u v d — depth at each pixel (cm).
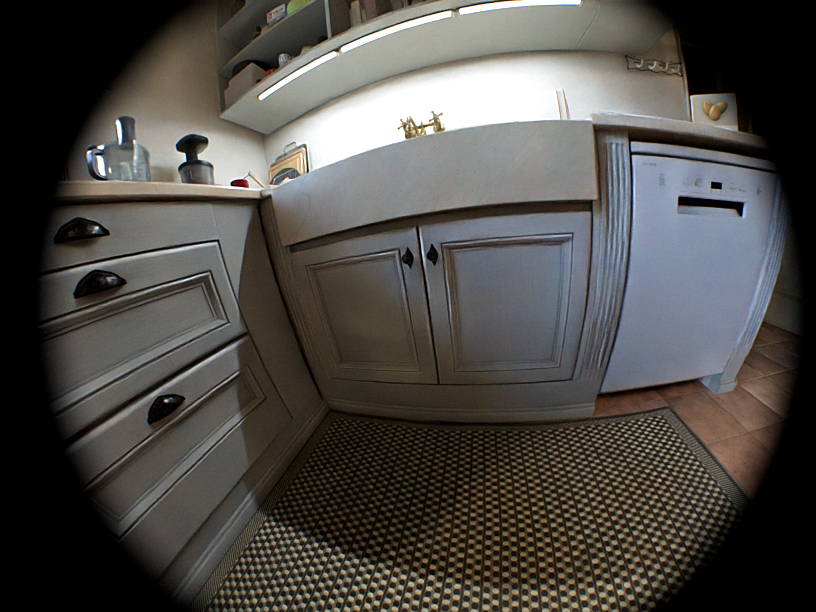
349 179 46.0
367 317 64.2
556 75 64.7
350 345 69.9
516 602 20.9
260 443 48.2
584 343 51.6
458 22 49.5
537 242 46.1
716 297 35.8
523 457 51.6
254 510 40.1
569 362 53.9
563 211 42.9
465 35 56.1
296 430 64.5
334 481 51.6
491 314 55.5
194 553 22.5
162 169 54.0
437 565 30.0
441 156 40.3
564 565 24.5
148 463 21.9
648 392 57.9
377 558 32.0
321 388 81.5
